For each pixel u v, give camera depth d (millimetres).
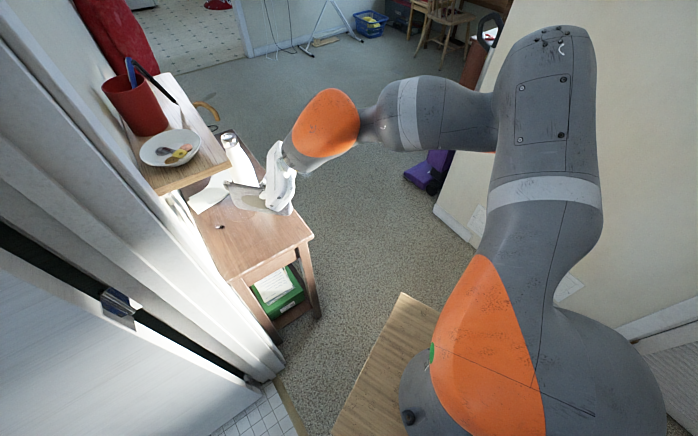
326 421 1243
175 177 513
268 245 875
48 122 294
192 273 567
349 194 2063
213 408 1017
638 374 276
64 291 393
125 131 603
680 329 1057
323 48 3585
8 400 444
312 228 1878
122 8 988
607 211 1076
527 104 375
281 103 2809
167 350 607
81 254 408
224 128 2559
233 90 2965
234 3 3005
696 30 721
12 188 313
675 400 1197
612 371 271
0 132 277
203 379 807
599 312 1291
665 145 864
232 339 833
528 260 326
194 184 1036
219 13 4373
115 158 364
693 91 771
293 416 1253
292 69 3244
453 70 3214
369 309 1546
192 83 3058
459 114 490
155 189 497
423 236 1836
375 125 592
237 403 1143
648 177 931
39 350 415
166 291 542
